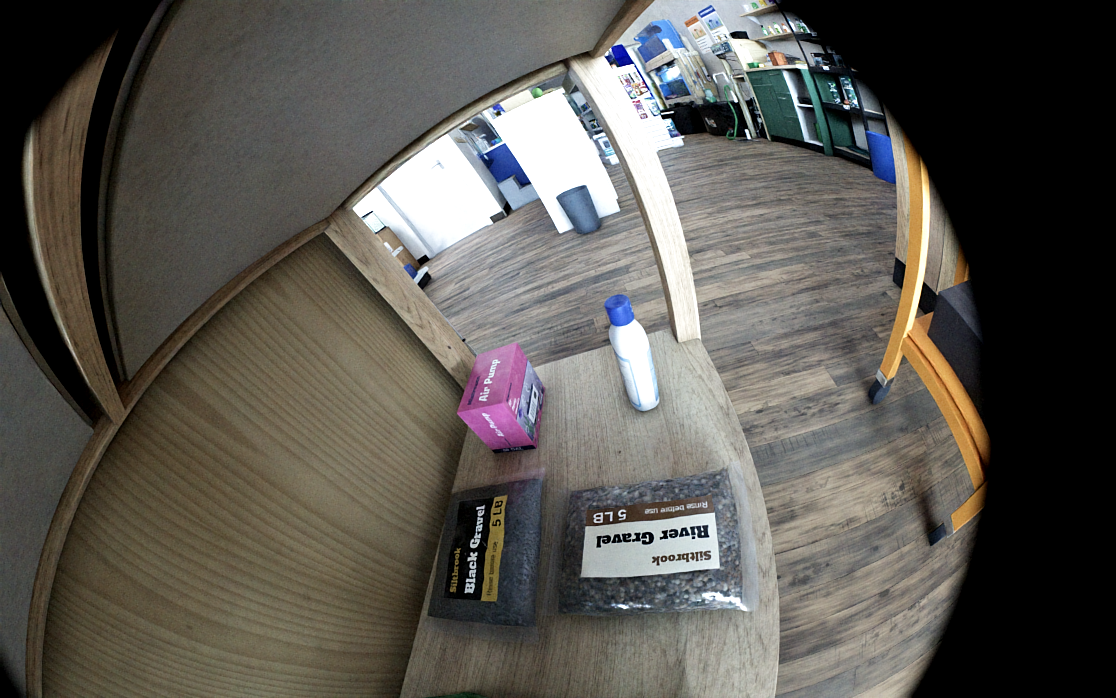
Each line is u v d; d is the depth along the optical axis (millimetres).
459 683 319
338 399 441
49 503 59
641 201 305
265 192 146
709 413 356
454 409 695
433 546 539
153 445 207
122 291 77
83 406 118
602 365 548
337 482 409
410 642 427
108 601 110
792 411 384
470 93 193
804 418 356
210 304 248
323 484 389
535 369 661
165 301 137
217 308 260
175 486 221
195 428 254
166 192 58
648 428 412
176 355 241
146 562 167
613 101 196
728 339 584
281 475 339
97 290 62
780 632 206
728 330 596
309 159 150
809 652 141
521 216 2665
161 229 76
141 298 101
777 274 543
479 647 346
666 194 277
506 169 3124
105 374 94
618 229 1310
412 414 575
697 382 396
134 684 86
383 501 470
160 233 77
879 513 143
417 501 534
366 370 500
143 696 86
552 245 1635
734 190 912
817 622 161
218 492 264
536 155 1320
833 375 324
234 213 134
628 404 460
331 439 416
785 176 677
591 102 216
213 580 227
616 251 1172
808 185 524
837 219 361
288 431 361
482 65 129
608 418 469
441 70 116
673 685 184
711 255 782
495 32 78
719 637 188
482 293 1724
